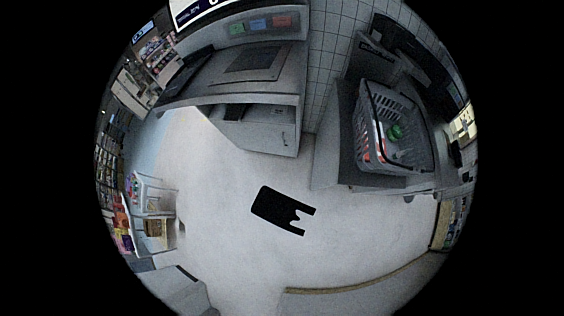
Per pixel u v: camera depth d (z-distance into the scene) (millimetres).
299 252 845
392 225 803
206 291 579
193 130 1338
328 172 500
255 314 468
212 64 241
